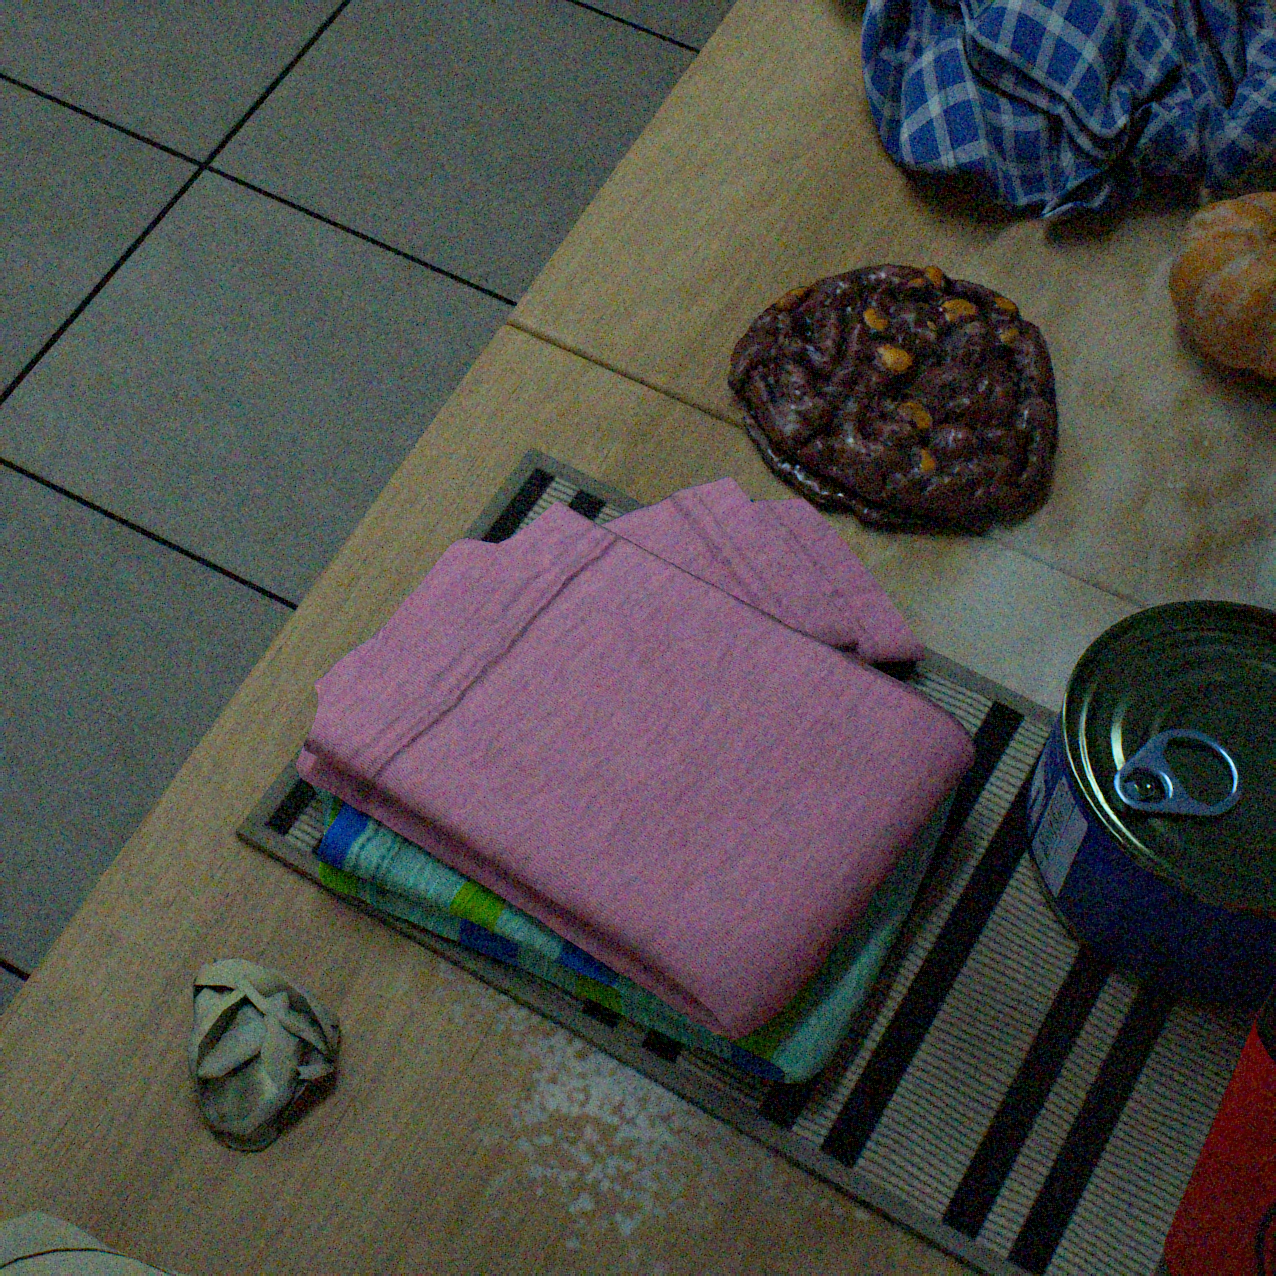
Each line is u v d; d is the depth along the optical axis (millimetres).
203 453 1920
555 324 829
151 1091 664
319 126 2134
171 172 2099
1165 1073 671
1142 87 871
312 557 1863
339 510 1890
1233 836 665
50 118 2133
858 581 755
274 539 1872
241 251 2046
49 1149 654
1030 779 725
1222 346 803
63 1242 636
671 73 2184
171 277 2027
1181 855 661
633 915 657
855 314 820
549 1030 677
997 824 715
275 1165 653
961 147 848
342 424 1940
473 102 2156
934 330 814
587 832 672
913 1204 647
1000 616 763
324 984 684
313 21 2213
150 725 1772
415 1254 639
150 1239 640
